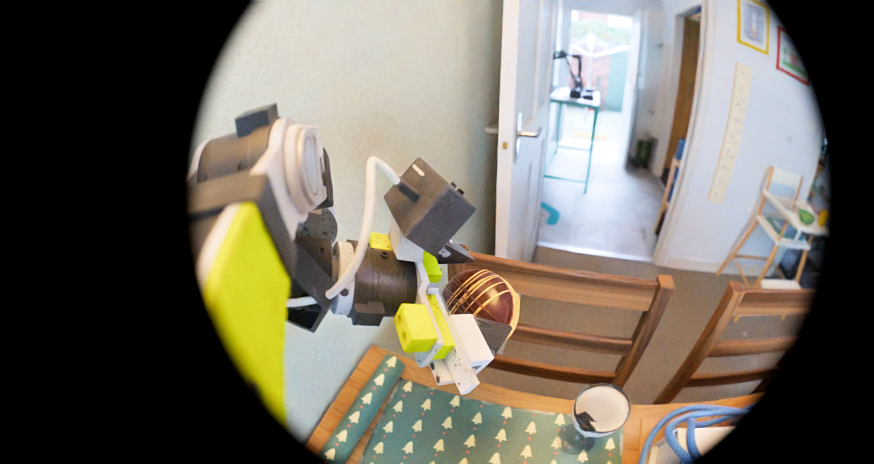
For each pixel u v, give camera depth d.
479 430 0.360
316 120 0.334
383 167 0.177
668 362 1.171
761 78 1.168
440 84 0.680
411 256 0.216
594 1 3.444
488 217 1.332
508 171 0.850
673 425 0.282
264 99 0.239
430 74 0.622
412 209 0.194
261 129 0.103
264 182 0.073
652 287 0.457
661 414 0.363
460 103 0.822
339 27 0.324
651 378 1.102
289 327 0.304
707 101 1.344
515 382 1.132
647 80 3.418
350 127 0.409
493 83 1.093
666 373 1.113
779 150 1.298
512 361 0.596
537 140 1.323
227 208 0.059
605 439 0.337
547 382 1.133
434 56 0.619
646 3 3.244
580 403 0.296
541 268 0.494
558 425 0.370
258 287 0.056
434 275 0.224
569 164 3.579
